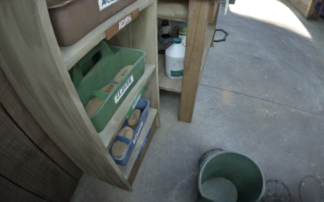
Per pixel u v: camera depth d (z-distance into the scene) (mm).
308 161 1056
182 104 1140
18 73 334
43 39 225
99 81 665
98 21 382
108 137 567
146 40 739
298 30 2846
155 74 877
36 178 576
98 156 574
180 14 750
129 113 655
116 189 938
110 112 592
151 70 797
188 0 689
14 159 454
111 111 598
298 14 3938
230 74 1649
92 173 883
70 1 256
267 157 1095
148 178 998
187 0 690
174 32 1567
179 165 1061
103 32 376
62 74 288
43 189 620
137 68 689
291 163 1056
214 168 905
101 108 515
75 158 750
